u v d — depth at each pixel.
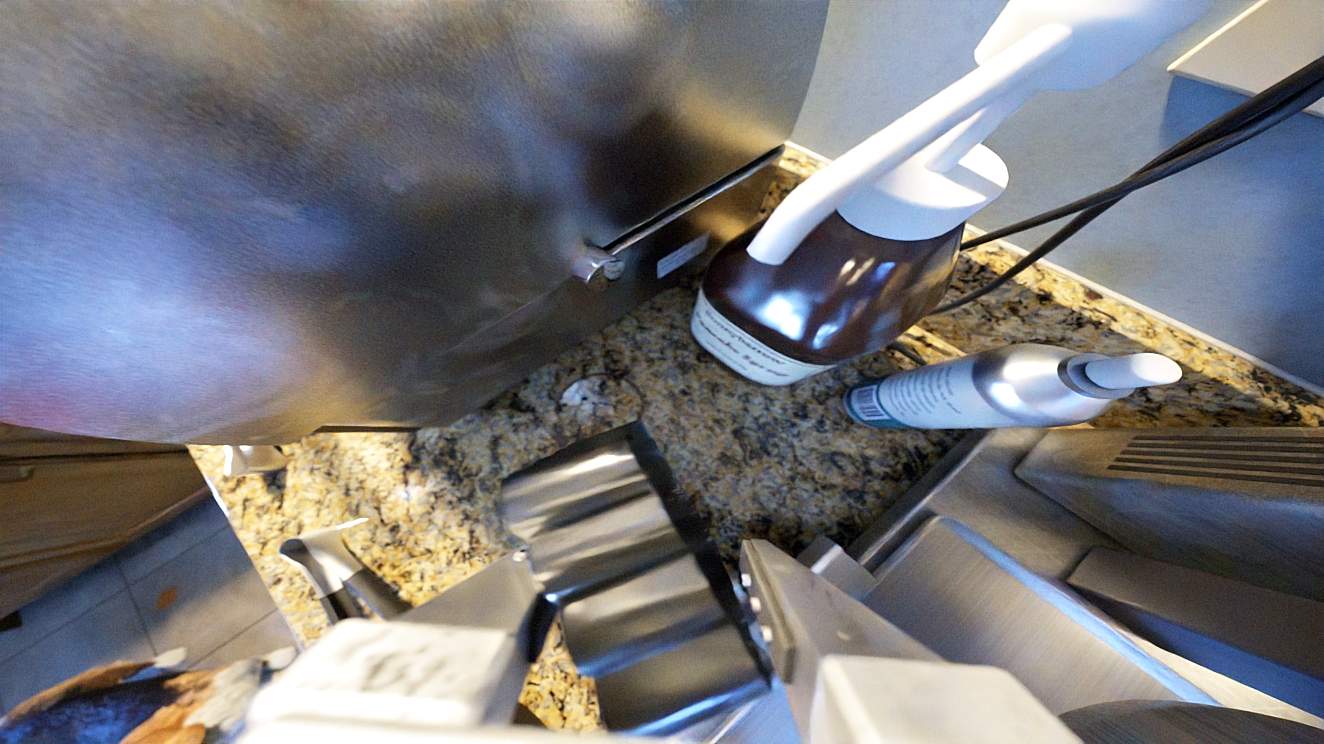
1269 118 0.111
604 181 0.149
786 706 0.195
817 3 0.139
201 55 0.057
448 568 0.261
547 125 0.111
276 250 0.088
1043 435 0.250
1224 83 0.137
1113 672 0.195
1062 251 0.222
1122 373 0.131
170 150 0.063
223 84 0.061
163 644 0.984
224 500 0.288
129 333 0.083
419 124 0.084
